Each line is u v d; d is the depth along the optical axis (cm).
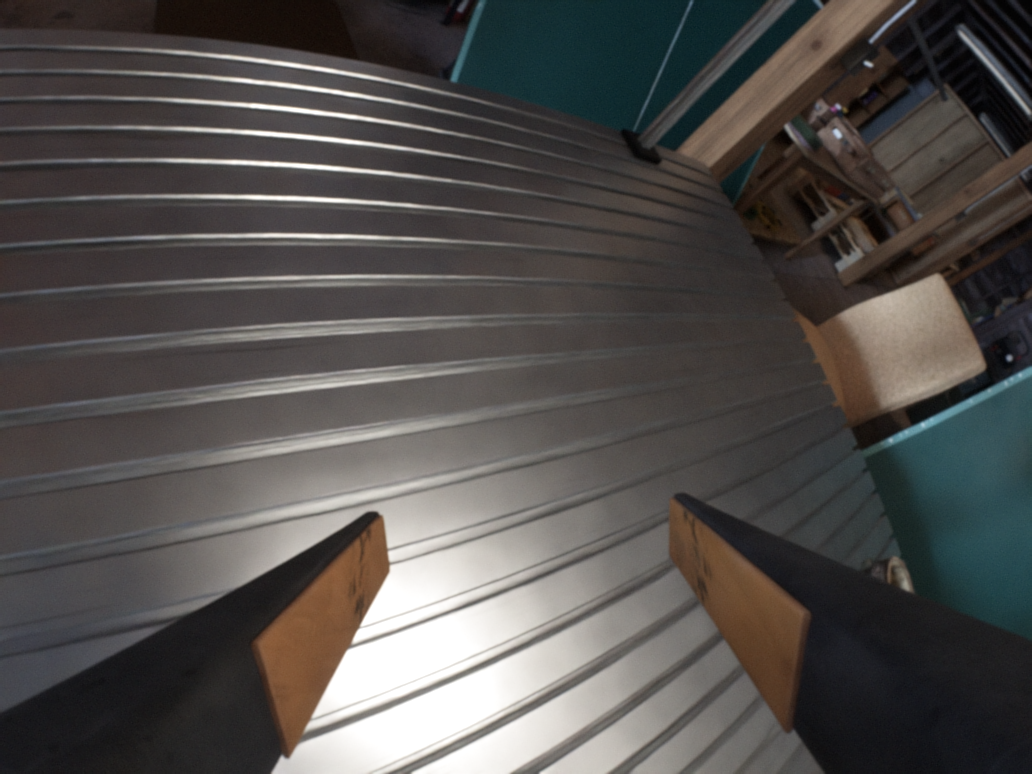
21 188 25.1
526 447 38.8
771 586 6.6
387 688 26.3
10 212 24.2
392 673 26.8
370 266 38.3
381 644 27.3
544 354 44.1
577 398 45.1
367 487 31.1
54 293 24.7
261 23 161.4
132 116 31.9
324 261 36.3
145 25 132.3
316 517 28.5
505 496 36.0
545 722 30.0
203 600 24.2
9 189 24.5
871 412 155.6
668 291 61.8
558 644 33.0
